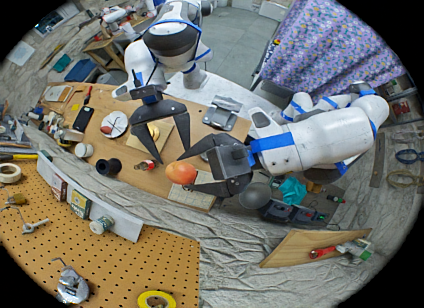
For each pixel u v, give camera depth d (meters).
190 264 0.221
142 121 0.272
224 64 1.642
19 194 0.098
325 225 0.769
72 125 0.689
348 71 0.291
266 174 0.795
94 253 0.139
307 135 0.126
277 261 0.245
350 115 0.085
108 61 1.492
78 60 0.935
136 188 0.669
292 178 0.773
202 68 1.637
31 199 0.135
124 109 0.692
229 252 0.335
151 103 0.263
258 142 0.164
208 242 0.379
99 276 0.085
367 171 0.594
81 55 0.907
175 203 0.669
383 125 0.427
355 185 0.691
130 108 0.692
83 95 0.700
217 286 0.160
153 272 0.159
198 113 0.690
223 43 1.671
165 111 0.274
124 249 0.200
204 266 0.240
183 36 0.133
